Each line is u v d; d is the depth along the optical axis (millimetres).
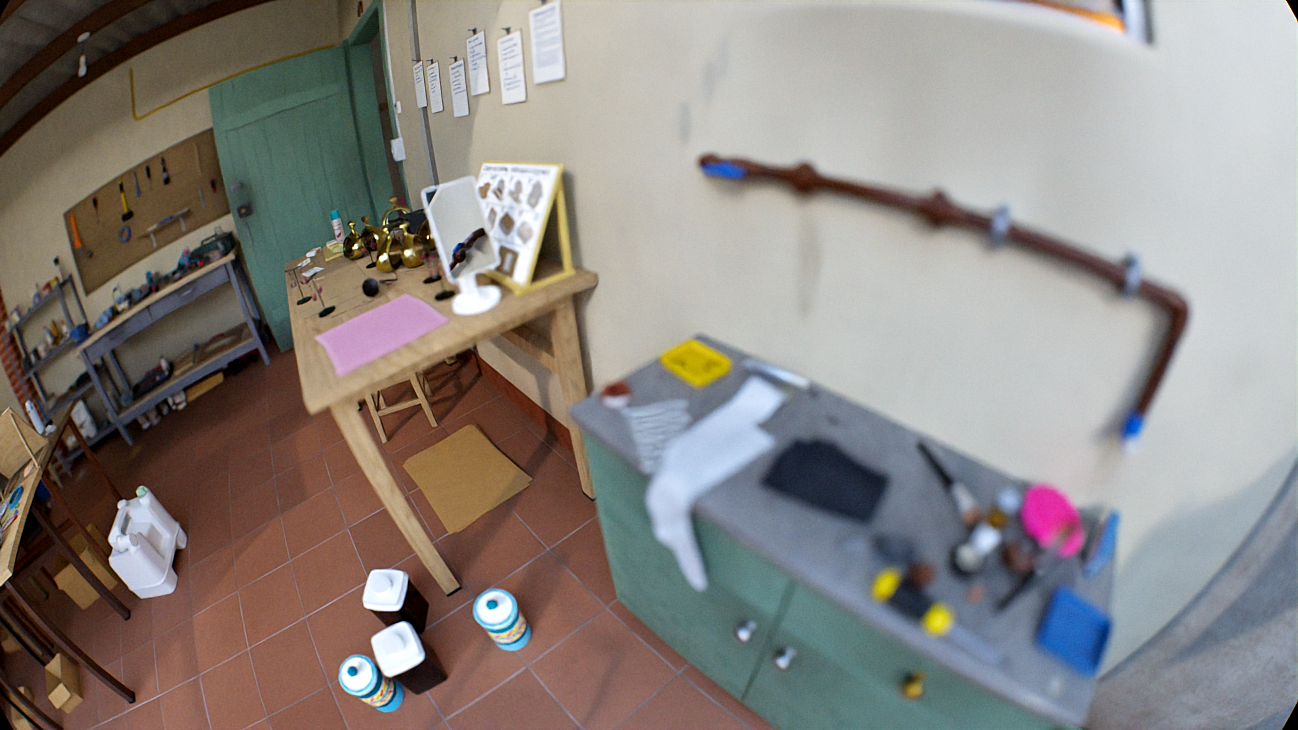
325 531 1436
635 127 848
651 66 746
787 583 551
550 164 1014
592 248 1131
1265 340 156
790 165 652
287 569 1258
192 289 1964
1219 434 243
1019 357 495
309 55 2028
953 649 359
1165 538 331
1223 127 136
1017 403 517
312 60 2062
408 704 922
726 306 886
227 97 1729
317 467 1739
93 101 982
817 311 735
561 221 1064
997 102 382
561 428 1794
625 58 778
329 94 2264
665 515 643
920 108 464
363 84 2429
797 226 693
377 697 841
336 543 1393
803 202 666
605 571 1346
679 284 957
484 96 1209
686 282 939
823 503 549
